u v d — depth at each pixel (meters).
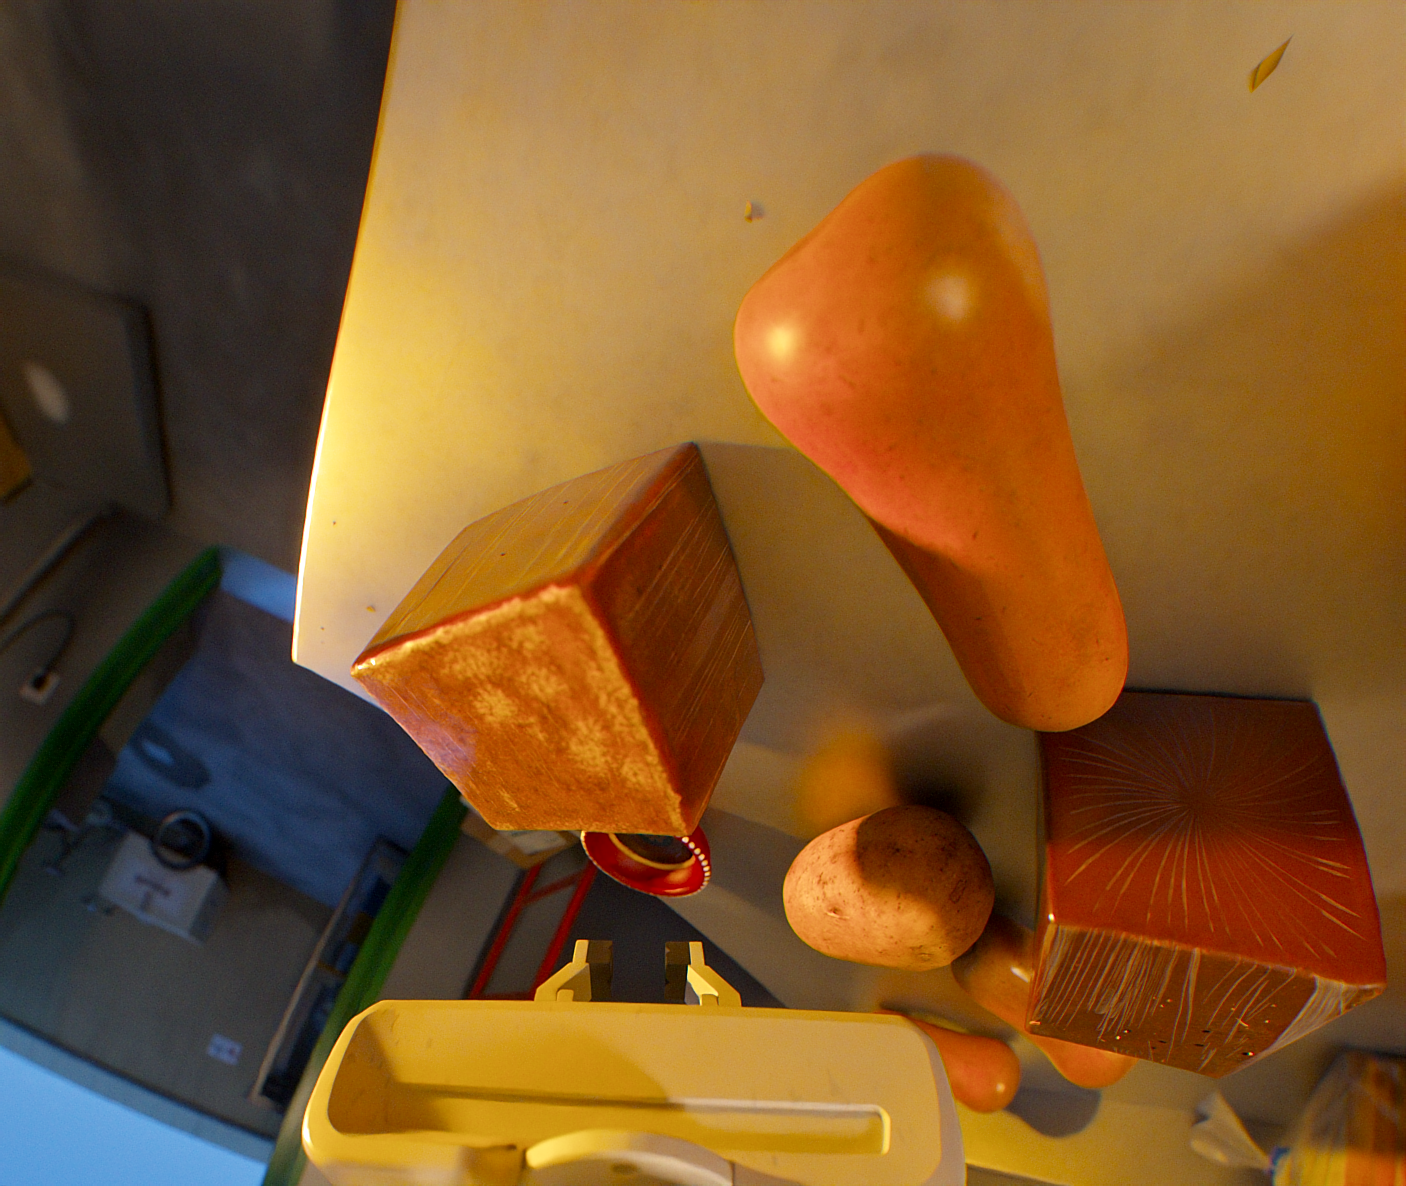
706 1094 0.131
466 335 0.056
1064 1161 0.281
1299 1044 0.090
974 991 0.200
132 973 3.904
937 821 0.145
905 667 0.116
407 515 0.126
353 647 0.210
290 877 4.207
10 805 0.754
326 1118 0.134
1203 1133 0.165
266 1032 4.560
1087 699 0.061
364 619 0.188
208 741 2.060
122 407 0.345
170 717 1.887
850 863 0.170
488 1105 0.142
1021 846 0.151
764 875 0.276
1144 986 0.079
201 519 0.740
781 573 0.108
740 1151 0.118
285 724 1.742
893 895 0.155
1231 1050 0.069
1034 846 0.146
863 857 0.164
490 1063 0.148
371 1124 0.138
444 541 0.136
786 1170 0.112
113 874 3.078
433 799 2.009
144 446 0.452
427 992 1.303
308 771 2.108
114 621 0.776
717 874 0.299
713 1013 0.149
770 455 0.072
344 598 0.176
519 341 0.056
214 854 4.125
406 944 1.264
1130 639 0.056
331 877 3.735
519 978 1.416
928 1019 0.328
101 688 0.827
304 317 0.271
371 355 0.062
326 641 0.209
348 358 0.062
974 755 0.130
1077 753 0.081
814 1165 0.112
